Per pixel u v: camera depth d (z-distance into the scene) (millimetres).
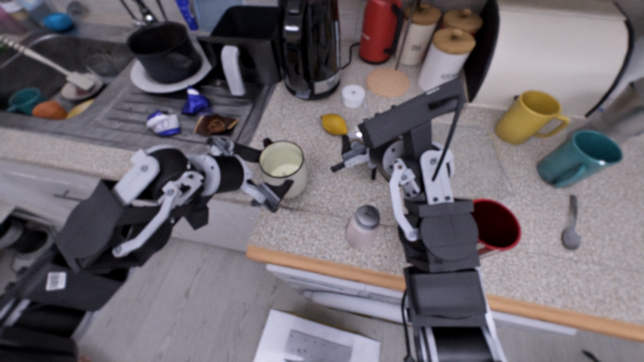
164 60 624
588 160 436
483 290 261
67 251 241
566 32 543
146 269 1301
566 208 488
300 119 619
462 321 260
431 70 614
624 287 413
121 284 273
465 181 522
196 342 1133
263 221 481
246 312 1193
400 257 443
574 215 470
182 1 759
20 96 763
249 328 1159
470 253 253
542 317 400
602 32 536
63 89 882
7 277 1134
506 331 1142
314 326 757
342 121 558
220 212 701
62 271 240
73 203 1001
